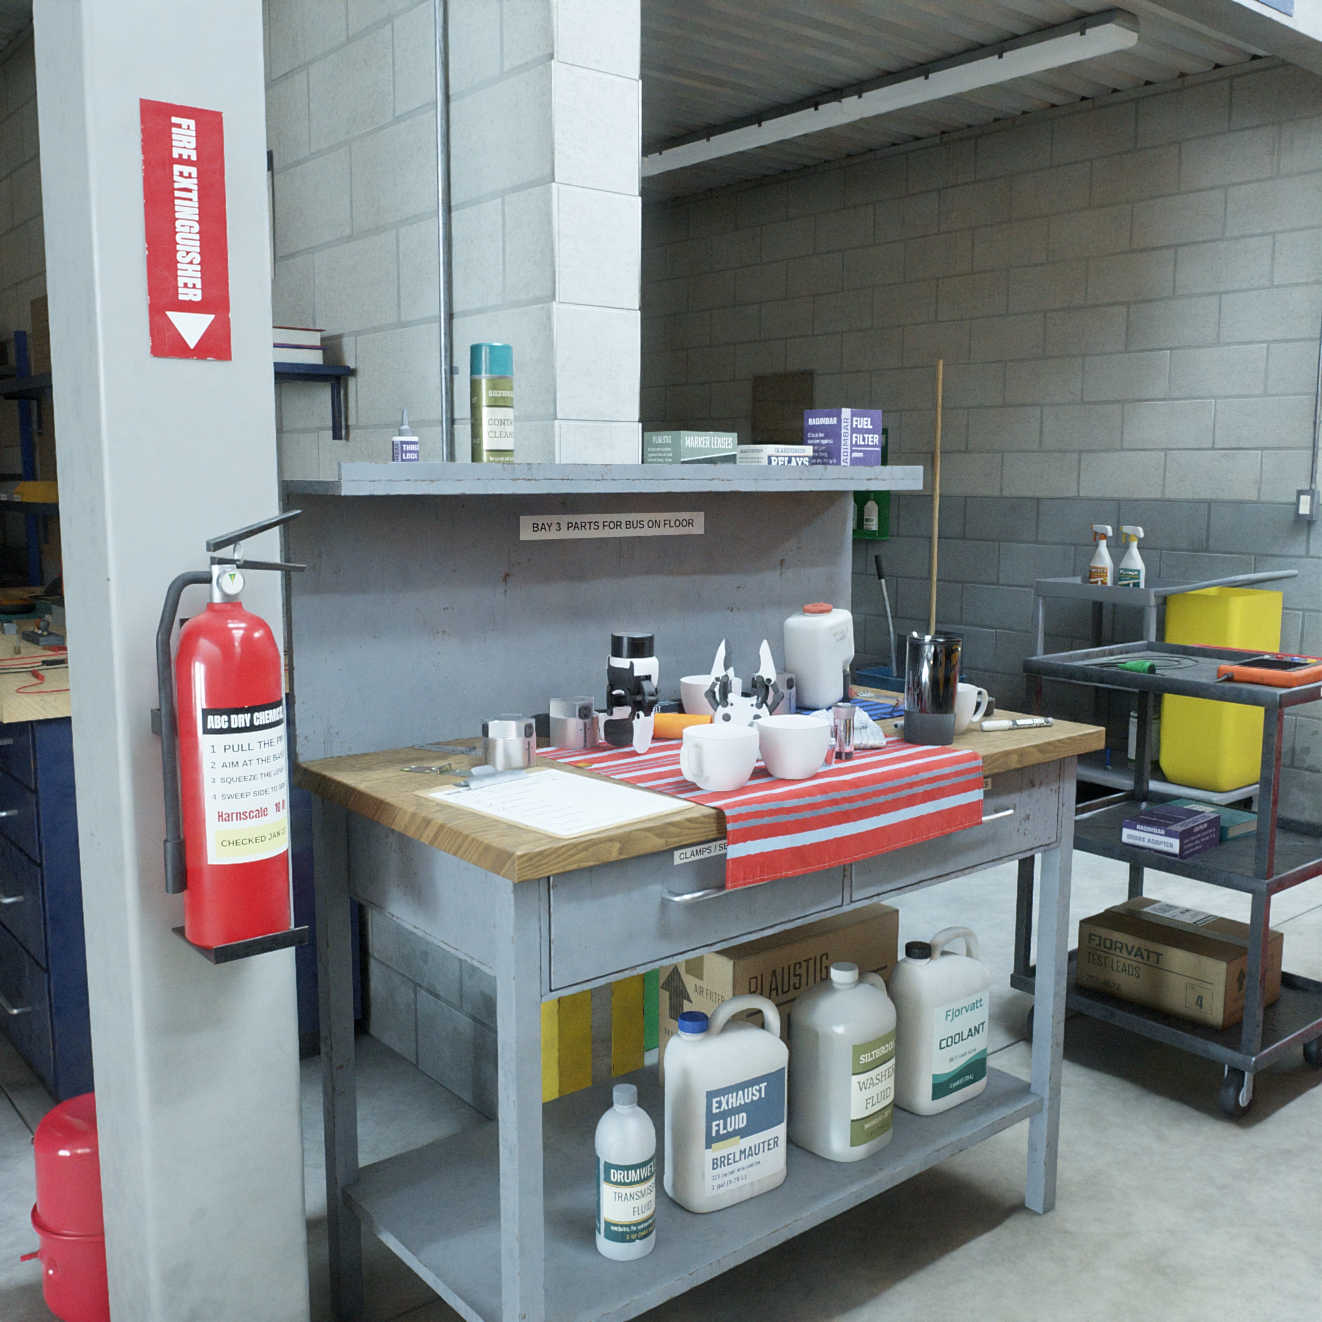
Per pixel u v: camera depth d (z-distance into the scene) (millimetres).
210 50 1597
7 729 2722
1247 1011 2663
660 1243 1909
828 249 6754
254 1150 1789
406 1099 2821
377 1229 1964
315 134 2966
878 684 6114
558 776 1874
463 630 2130
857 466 2414
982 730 2240
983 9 4476
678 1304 2127
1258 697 2586
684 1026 1973
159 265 1585
